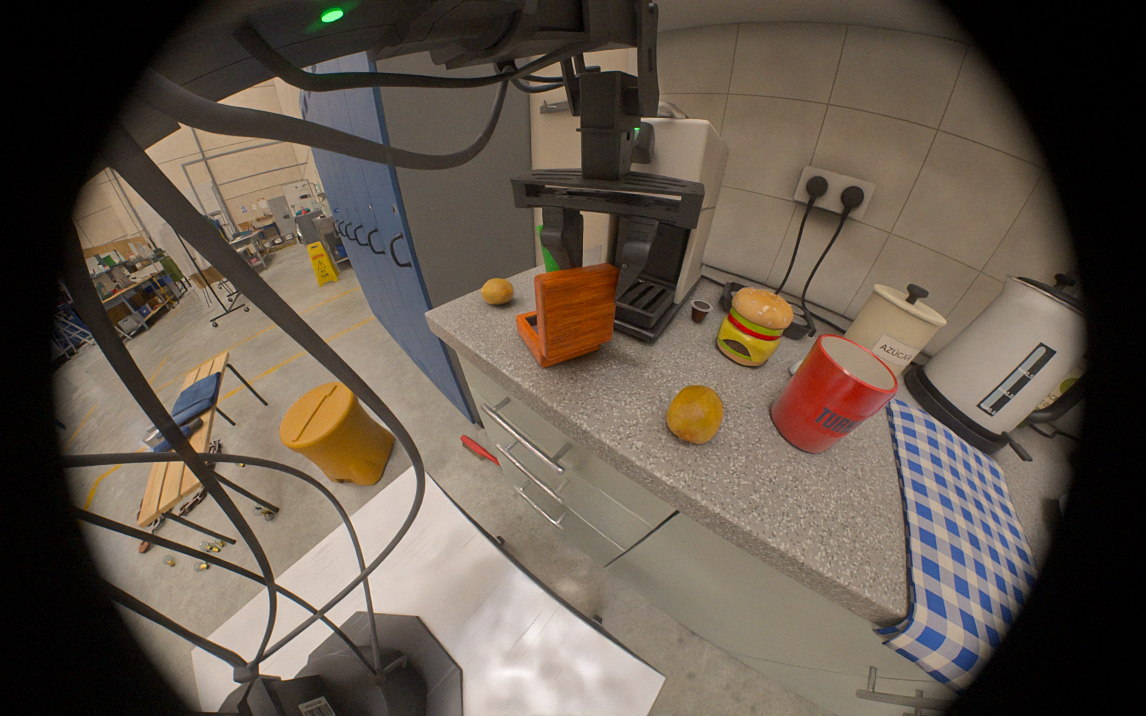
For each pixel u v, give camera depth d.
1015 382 0.115
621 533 0.401
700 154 0.196
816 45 0.221
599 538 0.511
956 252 0.228
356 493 0.921
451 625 0.217
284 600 0.191
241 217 6.172
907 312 0.193
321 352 0.051
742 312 0.265
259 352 1.705
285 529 0.732
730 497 0.170
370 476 0.937
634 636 0.601
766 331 0.254
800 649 0.227
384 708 0.107
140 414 0.968
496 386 0.407
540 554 0.815
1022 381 0.108
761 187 0.428
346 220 1.104
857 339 0.261
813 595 0.166
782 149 0.362
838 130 0.280
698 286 0.488
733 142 0.413
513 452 0.566
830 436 0.170
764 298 0.251
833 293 0.428
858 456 0.183
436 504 0.334
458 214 0.680
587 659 0.198
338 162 0.756
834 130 0.284
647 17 0.079
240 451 0.961
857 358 0.177
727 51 0.312
